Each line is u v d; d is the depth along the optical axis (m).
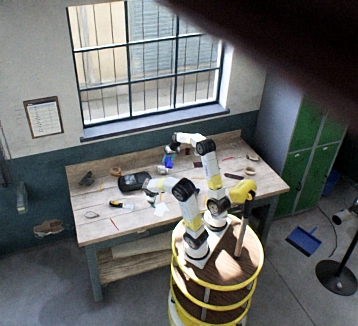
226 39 0.251
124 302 2.715
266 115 2.992
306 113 2.630
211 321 2.156
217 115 2.942
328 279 2.787
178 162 2.884
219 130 3.087
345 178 3.605
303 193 3.222
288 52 0.215
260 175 2.708
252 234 2.182
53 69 2.320
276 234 3.217
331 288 2.731
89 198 2.563
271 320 2.556
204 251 1.963
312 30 0.250
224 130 3.105
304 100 0.183
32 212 2.961
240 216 3.122
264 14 0.290
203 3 0.331
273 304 2.657
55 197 2.946
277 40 0.234
